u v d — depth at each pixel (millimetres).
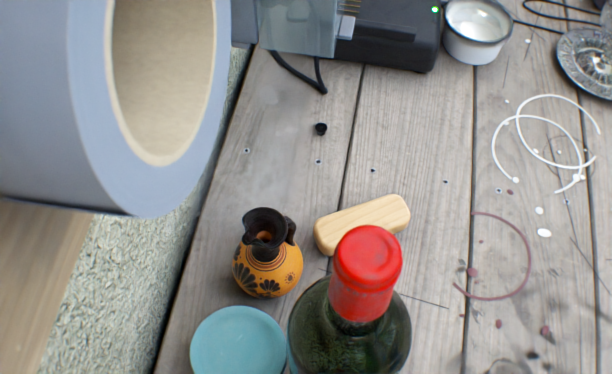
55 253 241
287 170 616
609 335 520
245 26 545
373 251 237
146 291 489
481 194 605
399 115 659
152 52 220
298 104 664
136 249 451
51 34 124
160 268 519
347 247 238
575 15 767
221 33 222
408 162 624
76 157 139
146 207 173
